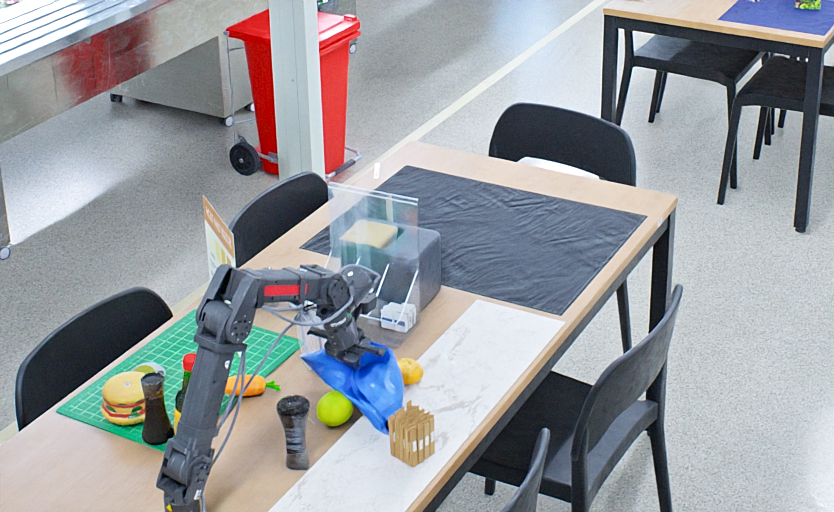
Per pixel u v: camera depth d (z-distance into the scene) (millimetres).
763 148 5715
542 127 4121
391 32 7077
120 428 2753
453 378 2901
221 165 5630
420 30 7100
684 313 4534
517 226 3526
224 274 2458
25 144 5847
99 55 5128
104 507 2536
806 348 4334
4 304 4641
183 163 5652
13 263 4900
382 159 5659
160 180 5508
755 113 6053
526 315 3128
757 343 4364
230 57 5894
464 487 3730
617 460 3150
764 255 4885
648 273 4778
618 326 4466
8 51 4398
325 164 5484
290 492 2566
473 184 3753
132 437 2726
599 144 4011
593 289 3234
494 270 3320
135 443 2712
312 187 3723
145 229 5125
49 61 4903
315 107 4997
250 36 5278
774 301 4596
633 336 4410
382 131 5925
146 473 2626
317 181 3732
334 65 5368
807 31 4841
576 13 7314
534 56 6733
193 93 5967
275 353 2996
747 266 4814
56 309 4607
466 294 3220
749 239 4994
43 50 4454
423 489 2570
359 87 6391
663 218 3591
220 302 2452
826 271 4775
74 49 5005
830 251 4905
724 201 5275
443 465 2633
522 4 7462
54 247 5005
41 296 4687
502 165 3864
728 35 4918
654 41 5583
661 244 3694
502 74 6514
